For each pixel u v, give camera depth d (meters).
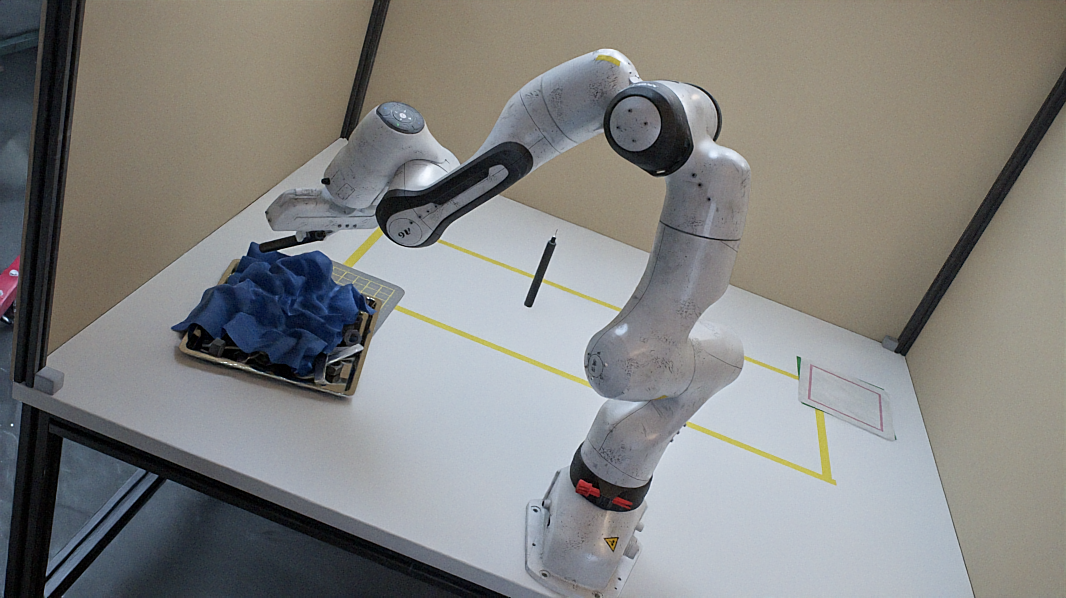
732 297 2.458
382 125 1.417
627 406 1.412
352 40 2.315
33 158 1.241
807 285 2.484
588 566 1.397
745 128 2.343
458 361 1.821
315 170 2.320
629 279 2.357
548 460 1.652
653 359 1.284
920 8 2.154
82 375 1.468
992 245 2.228
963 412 2.035
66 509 2.160
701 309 1.292
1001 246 2.178
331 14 2.104
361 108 2.505
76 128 1.312
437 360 1.802
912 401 2.281
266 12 1.767
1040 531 1.590
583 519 1.412
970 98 2.214
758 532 1.667
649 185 2.452
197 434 1.439
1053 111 2.165
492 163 1.351
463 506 1.489
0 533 2.053
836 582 1.619
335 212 1.554
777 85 2.285
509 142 1.344
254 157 1.995
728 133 2.356
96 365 1.497
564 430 1.741
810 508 1.777
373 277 1.977
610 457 1.401
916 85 2.225
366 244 2.090
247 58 1.766
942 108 2.235
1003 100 2.202
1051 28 2.120
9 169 3.277
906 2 2.154
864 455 2.000
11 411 2.355
